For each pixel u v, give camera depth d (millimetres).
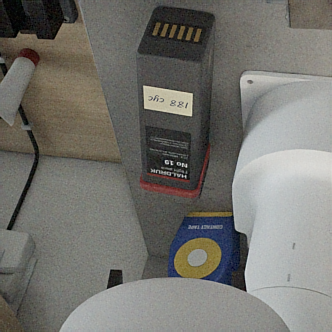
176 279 205
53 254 841
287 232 467
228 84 556
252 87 545
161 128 528
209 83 531
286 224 472
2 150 963
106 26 536
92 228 859
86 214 874
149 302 192
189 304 190
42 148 930
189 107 502
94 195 892
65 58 781
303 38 500
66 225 867
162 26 491
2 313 593
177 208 714
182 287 199
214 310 189
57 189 906
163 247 783
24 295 808
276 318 201
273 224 479
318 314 427
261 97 549
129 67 566
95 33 544
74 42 757
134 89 586
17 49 786
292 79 528
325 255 454
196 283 202
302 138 489
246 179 524
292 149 485
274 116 517
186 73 477
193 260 667
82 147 907
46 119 878
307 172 493
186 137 529
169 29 489
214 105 579
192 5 500
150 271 788
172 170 565
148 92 500
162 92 497
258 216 503
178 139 533
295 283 440
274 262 456
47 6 663
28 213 886
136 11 517
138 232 847
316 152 481
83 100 832
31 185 915
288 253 456
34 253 845
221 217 692
